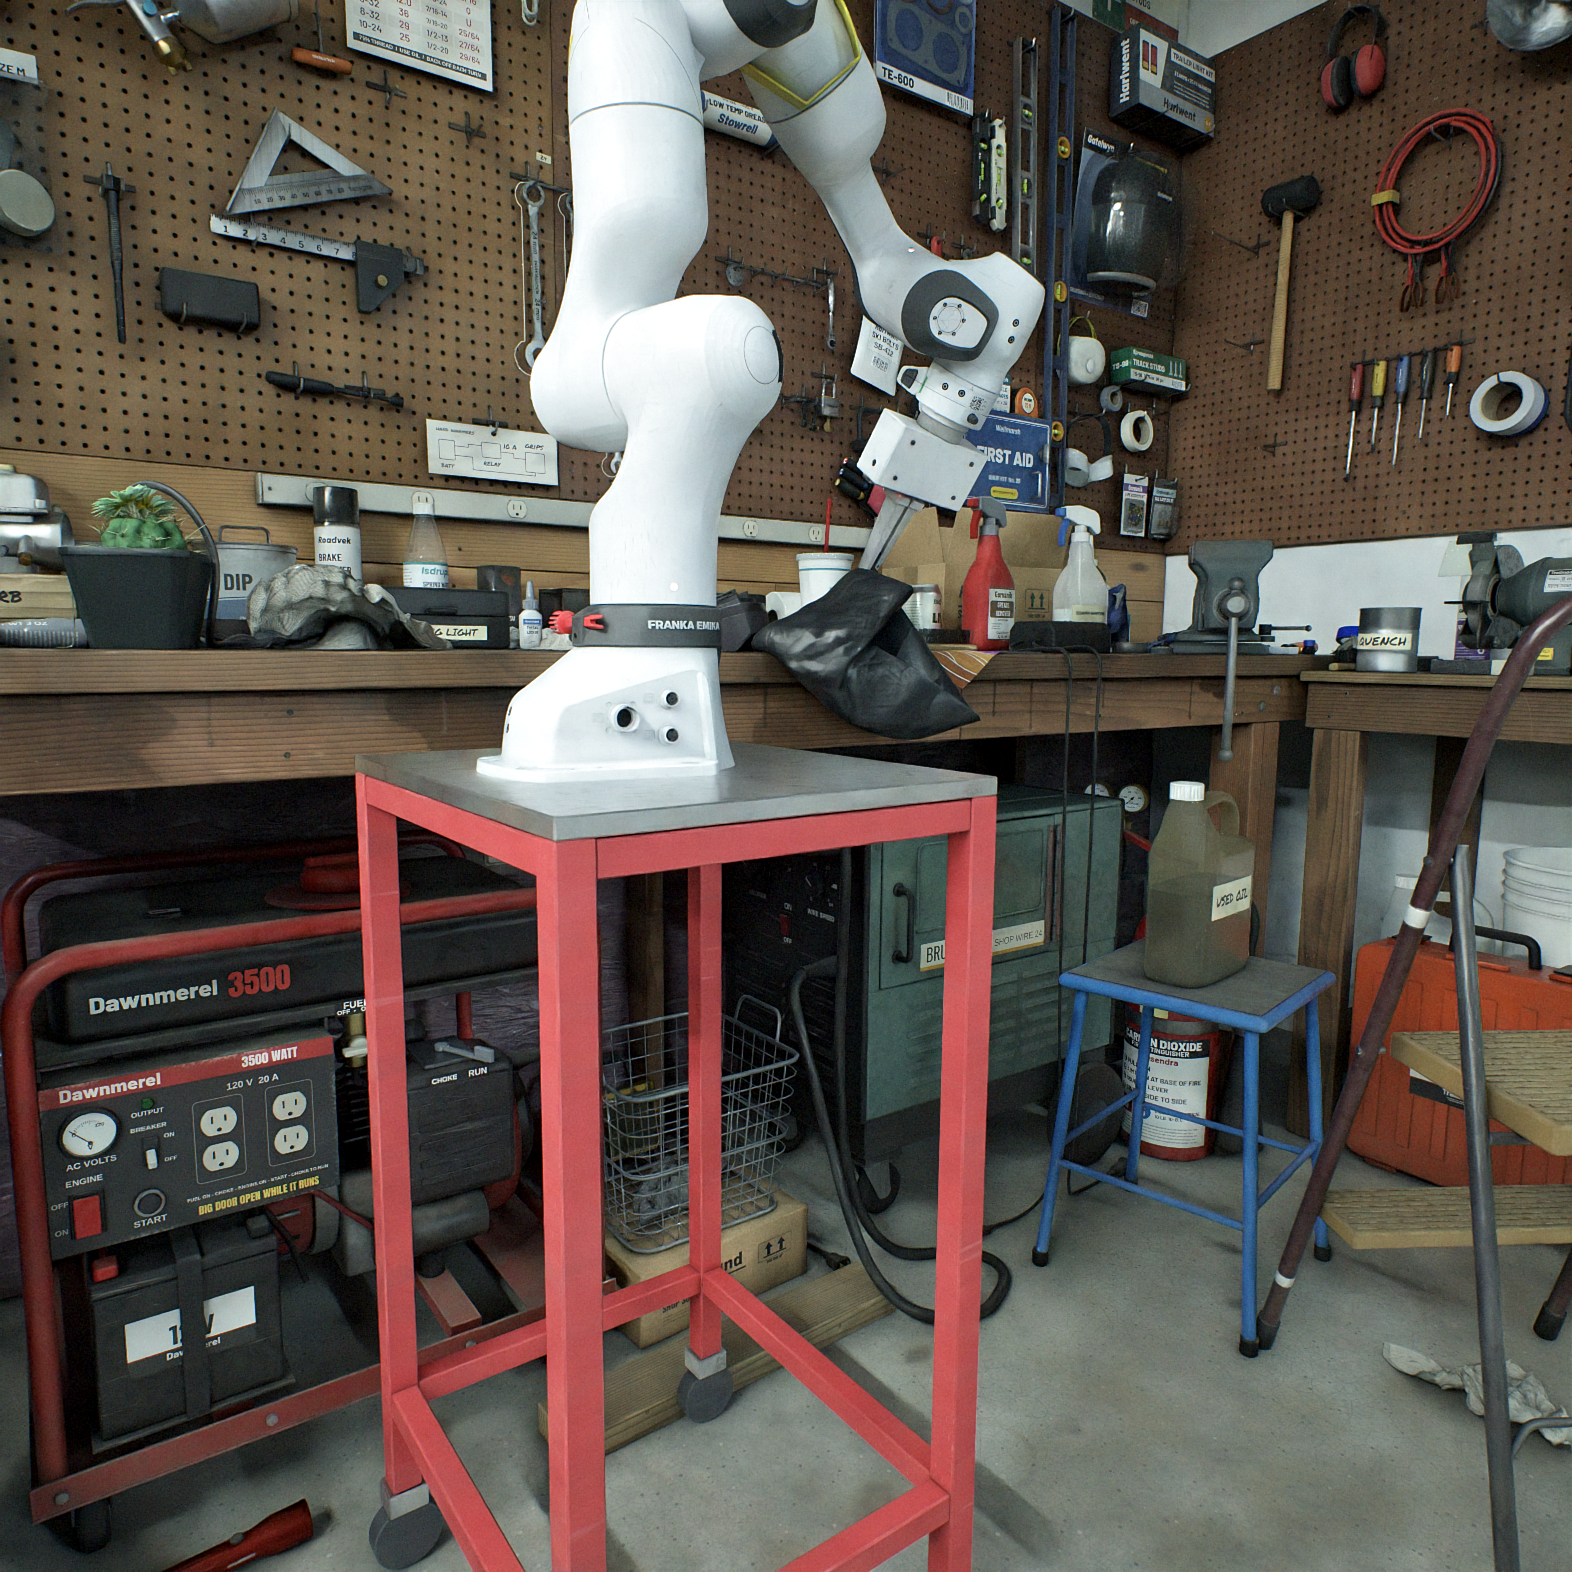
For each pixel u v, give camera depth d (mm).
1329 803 2069
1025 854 1884
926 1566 1143
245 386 1625
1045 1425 1352
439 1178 1294
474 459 1816
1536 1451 1315
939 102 2277
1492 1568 1146
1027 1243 1765
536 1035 2025
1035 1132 2170
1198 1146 2050
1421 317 2373
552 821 678
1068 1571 1138
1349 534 2530
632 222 864
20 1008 1014
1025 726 1686
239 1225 1213
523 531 1899
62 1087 1070
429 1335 1518
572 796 769
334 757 1097
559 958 689
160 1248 1166
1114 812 2016
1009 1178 1981
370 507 1721
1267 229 2640
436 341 1778
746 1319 1243
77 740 969
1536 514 2221
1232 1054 2026
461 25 1729
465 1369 1149
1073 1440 1327
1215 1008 1496
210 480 1613
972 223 2420
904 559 2201
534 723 873
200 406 1594
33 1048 1033
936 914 1774
